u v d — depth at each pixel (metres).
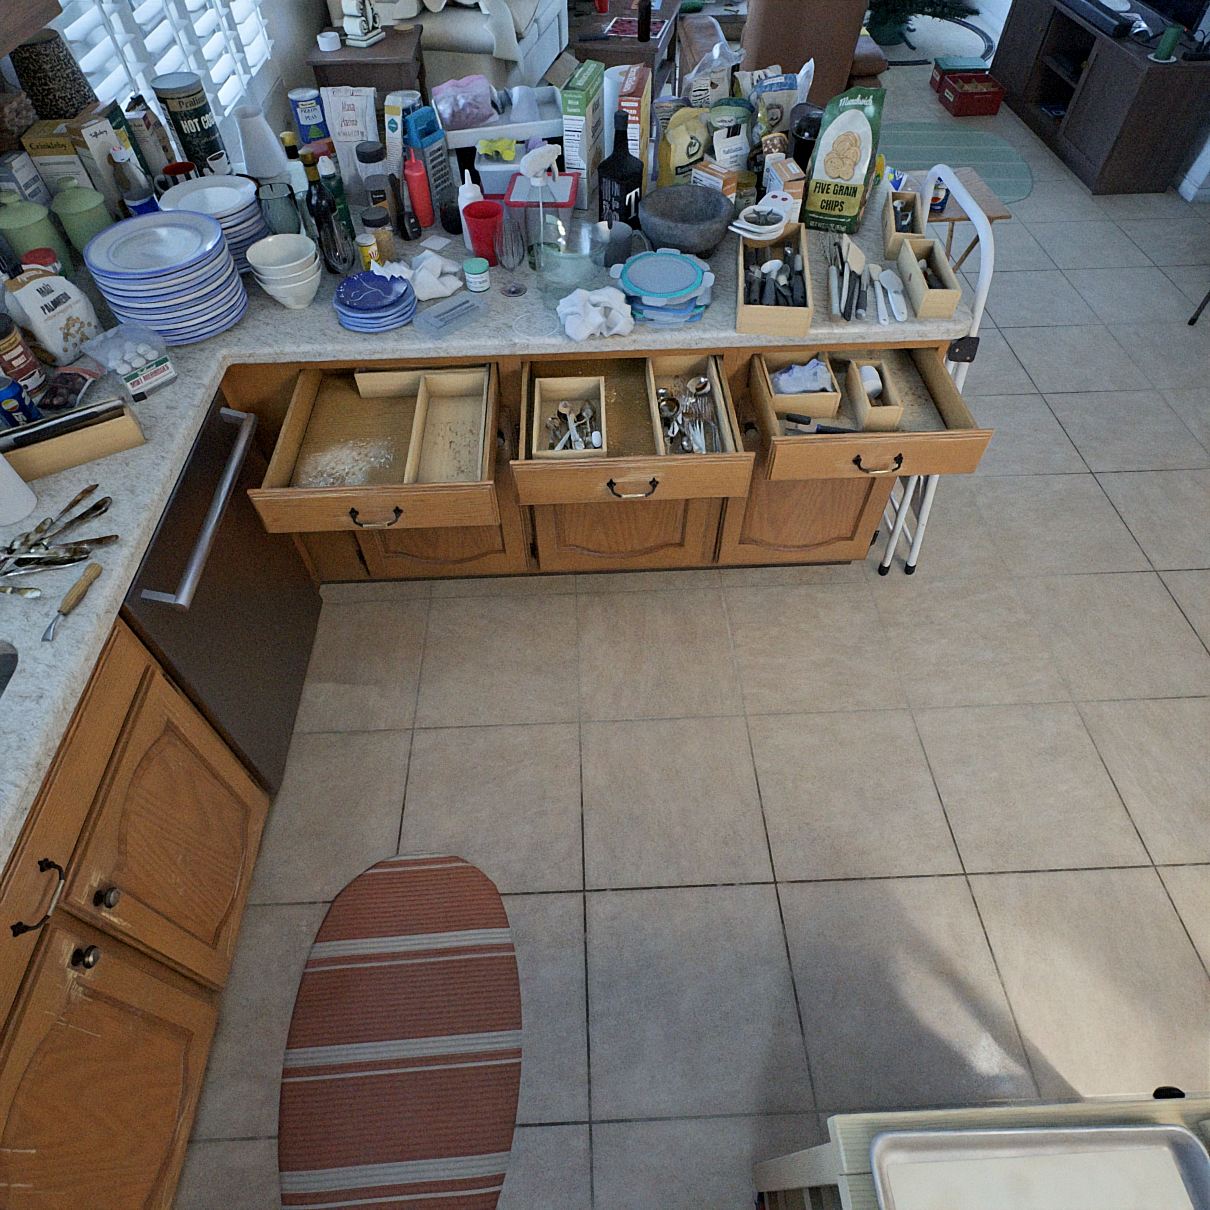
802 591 2.375
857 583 2.392
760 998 1.667
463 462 1.622
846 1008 1.653
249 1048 1.621
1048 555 2.453
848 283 1.767
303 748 2.060
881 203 2.012
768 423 1.619
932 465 1.591
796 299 1.629
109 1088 1.196
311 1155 1.501
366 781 1.998
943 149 4.375
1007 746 2.035
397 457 1.643
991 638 2.254
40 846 1.065
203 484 1.556
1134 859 1.844
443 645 2.266
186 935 1.431
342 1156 1.499
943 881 1.818
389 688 2.175
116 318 1.623
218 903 1.560
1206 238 3.708
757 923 1.764
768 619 2.309
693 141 1.946
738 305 1.636
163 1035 1.351
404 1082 1.575
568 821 1.923
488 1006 1.660
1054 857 1.850
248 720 1.718
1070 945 1.726
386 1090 1.566
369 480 1.599
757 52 3.374
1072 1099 1.545
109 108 1.869
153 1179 1.302
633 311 1.668
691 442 1.629
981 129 4.556
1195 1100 0.791
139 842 1.299
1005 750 2.028
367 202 2.030
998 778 1.979
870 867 1.841
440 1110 1.544
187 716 1.464
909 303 1.710
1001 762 2.007
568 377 1.707
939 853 1.860
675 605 2.347
